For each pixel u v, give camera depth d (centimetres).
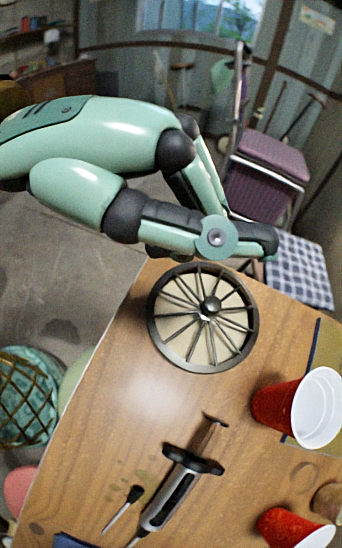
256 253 6.2
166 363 24.6
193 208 6.9
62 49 89.6
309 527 7.3
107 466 17.9
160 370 24.1
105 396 22.0
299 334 27.8
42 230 100.4
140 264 95.8
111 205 5.6
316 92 82.9
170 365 24.5
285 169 60.8
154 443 19.9
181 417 21.7
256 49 74.0
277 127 129.5
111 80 136.0
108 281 90.4
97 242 99.4
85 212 5.5
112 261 95.2
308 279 49.2
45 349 73.7
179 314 24.3
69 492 15.1
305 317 29.2
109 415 21.0
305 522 8.7
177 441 20.3
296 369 25.2
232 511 15.3
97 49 101.2
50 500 13.7
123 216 5.6
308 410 17.5
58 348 74.7
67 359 73.3
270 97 108.5
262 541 11.4
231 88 115.9
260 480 17.7
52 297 84.1
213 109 140.3
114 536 12.2
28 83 73.9
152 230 5.9
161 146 5.0
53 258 93.0
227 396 23.2
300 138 126.7
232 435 20.9
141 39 89.5
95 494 15.6
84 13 54.1
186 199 6.6
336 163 71.2
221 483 17.7
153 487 17.0
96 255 95.9
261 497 16.2
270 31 52.5
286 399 15.3
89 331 79.5
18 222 102.1
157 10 110.0
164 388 23.2
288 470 18.1
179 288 28.7
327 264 66.7
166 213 5.8
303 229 99.6
